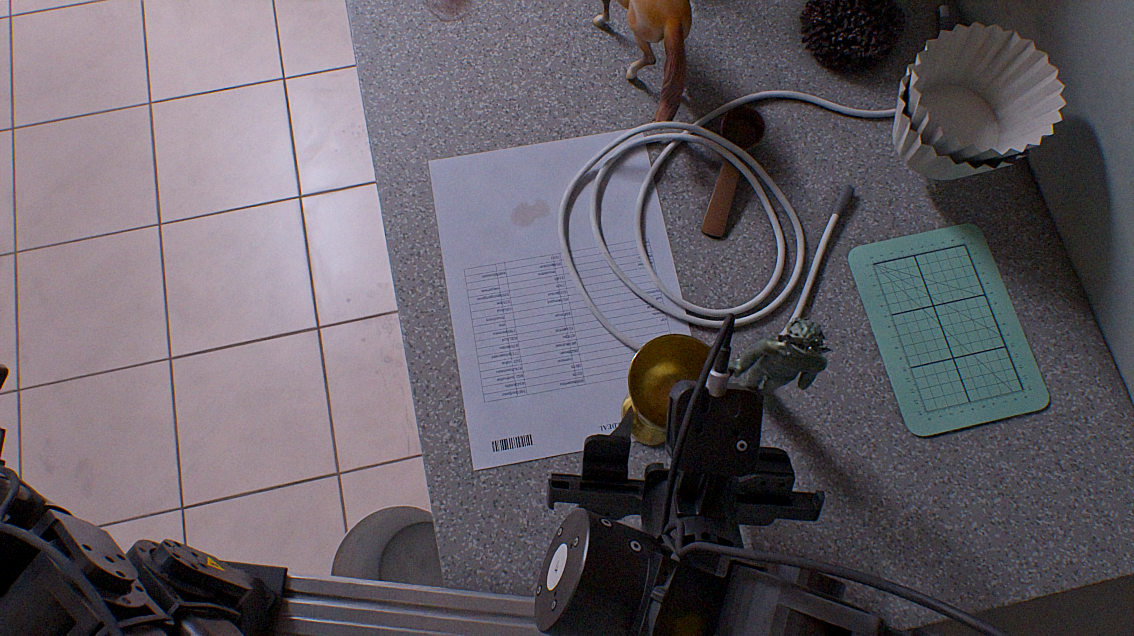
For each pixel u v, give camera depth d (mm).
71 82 1797
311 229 1695
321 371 1604
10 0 1863
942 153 646
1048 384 681
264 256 1676
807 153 745
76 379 1595
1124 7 606
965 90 694
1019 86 658
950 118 686
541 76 767
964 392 676
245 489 1533
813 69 772
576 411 670
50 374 1597
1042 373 683
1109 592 759
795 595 312
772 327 694
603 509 490
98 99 1785
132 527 1511
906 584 631
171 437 1562
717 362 402
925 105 690
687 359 572
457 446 661
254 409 1580
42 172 1730
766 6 793
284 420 1574
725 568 368
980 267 710
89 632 372
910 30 786
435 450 660
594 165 738
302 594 602
